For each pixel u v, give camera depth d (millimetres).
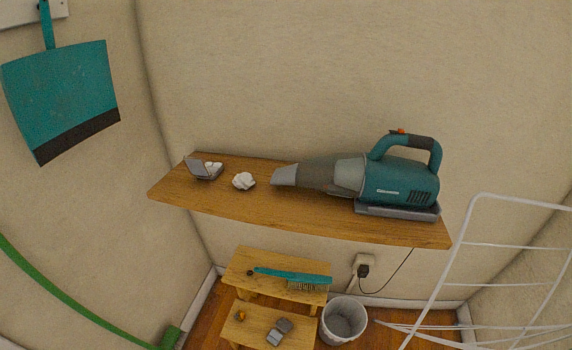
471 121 402
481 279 719
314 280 648
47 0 171
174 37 465
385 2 323
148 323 625
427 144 344
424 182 359
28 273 213
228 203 455
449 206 554
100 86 356
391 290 902
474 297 789
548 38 208
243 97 530
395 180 370
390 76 411
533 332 346
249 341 698
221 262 1119
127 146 536
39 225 280
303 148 576
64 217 348
